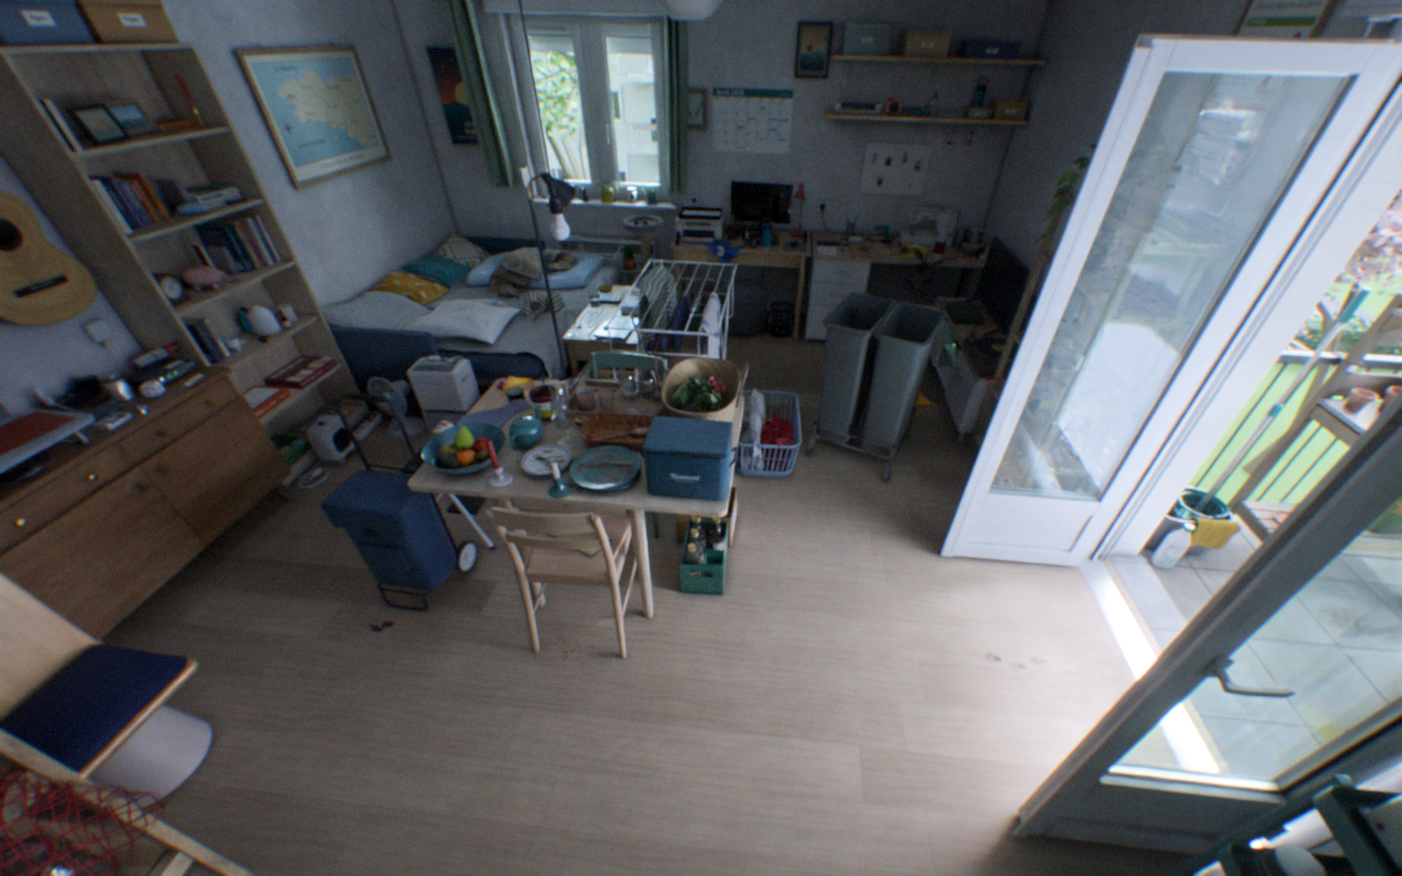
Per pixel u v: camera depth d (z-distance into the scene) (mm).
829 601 2541
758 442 3072
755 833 1804
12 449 1892
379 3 3841
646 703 2143
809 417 3741
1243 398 2207
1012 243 3904
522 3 3792
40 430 1974
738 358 4389
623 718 2095
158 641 2317
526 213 4792
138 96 2458
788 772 1954
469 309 3659
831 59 3899
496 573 2635
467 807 1848
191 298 2585
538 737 2034
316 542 2770
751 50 3915
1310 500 944
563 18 3999
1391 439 828
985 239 4440
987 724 2102
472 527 2871
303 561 2672
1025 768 1979
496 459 1981
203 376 2489
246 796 1863
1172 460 2370
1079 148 3091
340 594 2522
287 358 3310
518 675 2225
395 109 4075
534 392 2331
